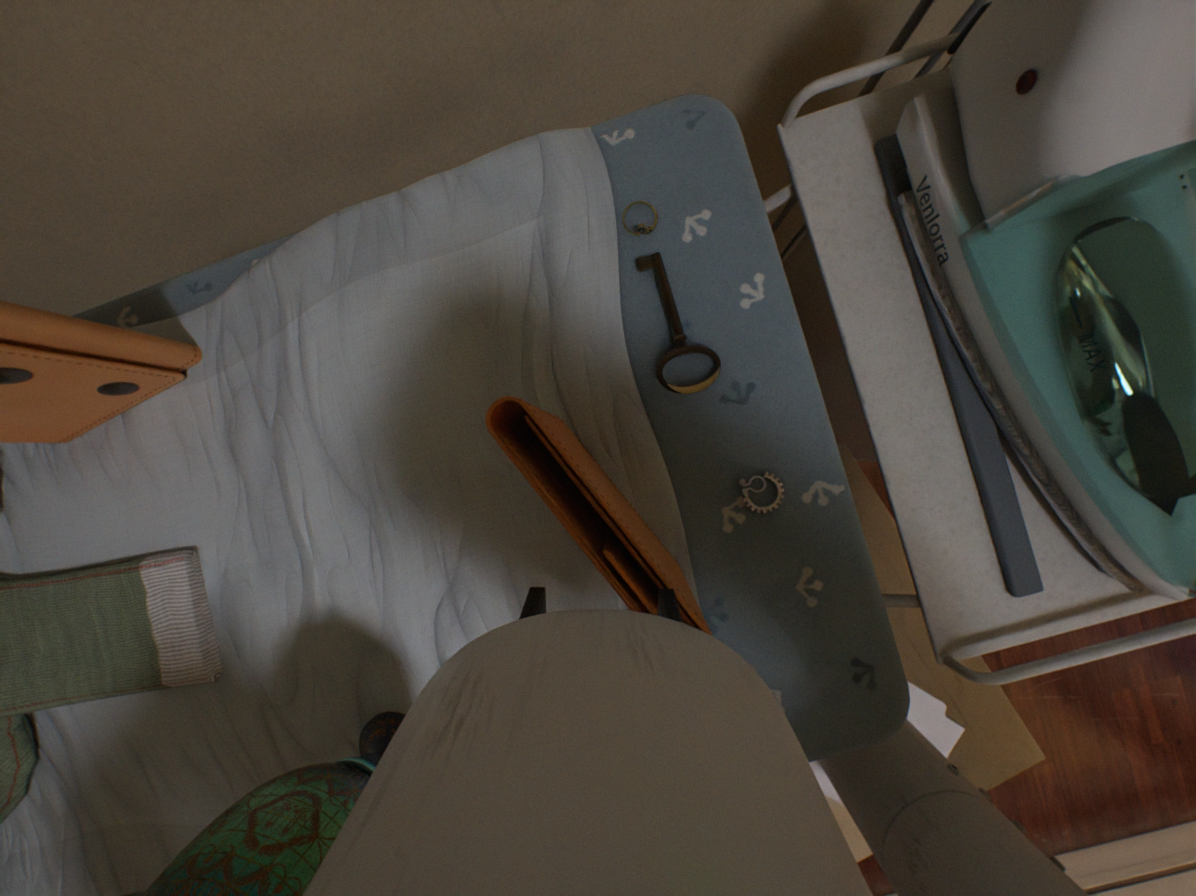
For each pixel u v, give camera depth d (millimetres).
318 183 305
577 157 201
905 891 209
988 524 212
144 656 214
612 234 202
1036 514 211
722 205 201
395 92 256
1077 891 170
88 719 226
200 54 206
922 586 215
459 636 211
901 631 390
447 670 68
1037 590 206
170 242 316
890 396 215
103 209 272
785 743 57
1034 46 136
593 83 291
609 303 202
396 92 256
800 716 202
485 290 207
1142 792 1012
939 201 185
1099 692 1015
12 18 172
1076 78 129
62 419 204
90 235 288
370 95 253
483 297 207
